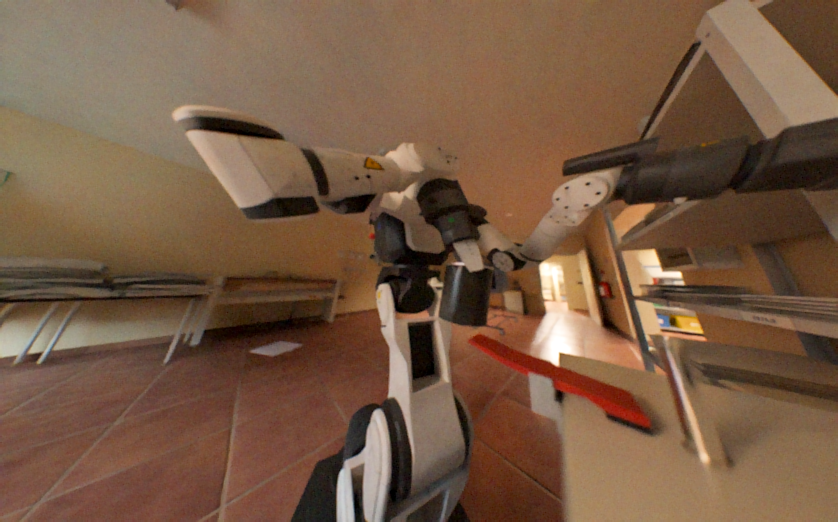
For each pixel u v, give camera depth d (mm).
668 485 85
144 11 841
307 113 1338
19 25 904
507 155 1709
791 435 117
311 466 655
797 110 235
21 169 1378
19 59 1051
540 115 1294
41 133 1451
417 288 440
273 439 758
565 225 318
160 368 1289
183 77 1119
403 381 319
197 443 729
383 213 429
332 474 510
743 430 119
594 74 1033
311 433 793
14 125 1378
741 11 290
